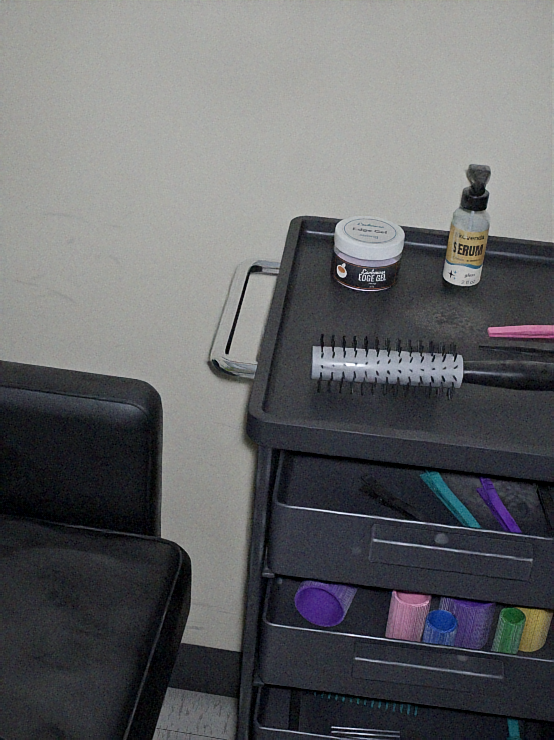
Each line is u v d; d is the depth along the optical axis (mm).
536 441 1001
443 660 1091
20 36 1294
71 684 1262
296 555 1054
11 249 1443
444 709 1325
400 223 1349
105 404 1410
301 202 1353
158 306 1457
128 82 1305
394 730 1295
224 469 1581
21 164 1379
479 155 1291
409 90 1263
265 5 1237
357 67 1258
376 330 1136
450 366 1023
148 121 1326
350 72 1262
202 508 1624
